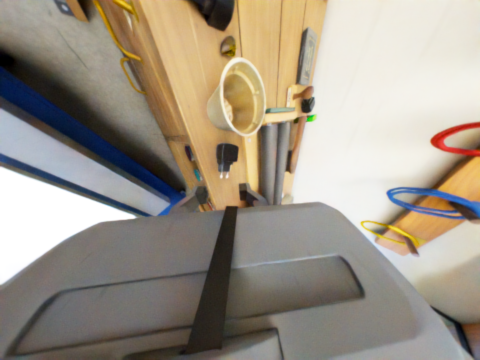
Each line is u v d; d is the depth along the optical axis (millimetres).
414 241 357
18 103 331
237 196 333
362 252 53
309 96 291
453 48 227
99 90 529
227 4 133
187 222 69
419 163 316
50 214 163
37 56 415
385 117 326
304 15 269
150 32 123
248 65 132
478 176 249
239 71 140
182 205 93
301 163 592
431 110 271
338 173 480
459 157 270
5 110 285
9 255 152
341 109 389
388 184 380
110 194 468
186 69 152
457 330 386
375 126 348
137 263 51
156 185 654
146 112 663
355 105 361
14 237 150
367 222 435
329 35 340
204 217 72
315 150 511
